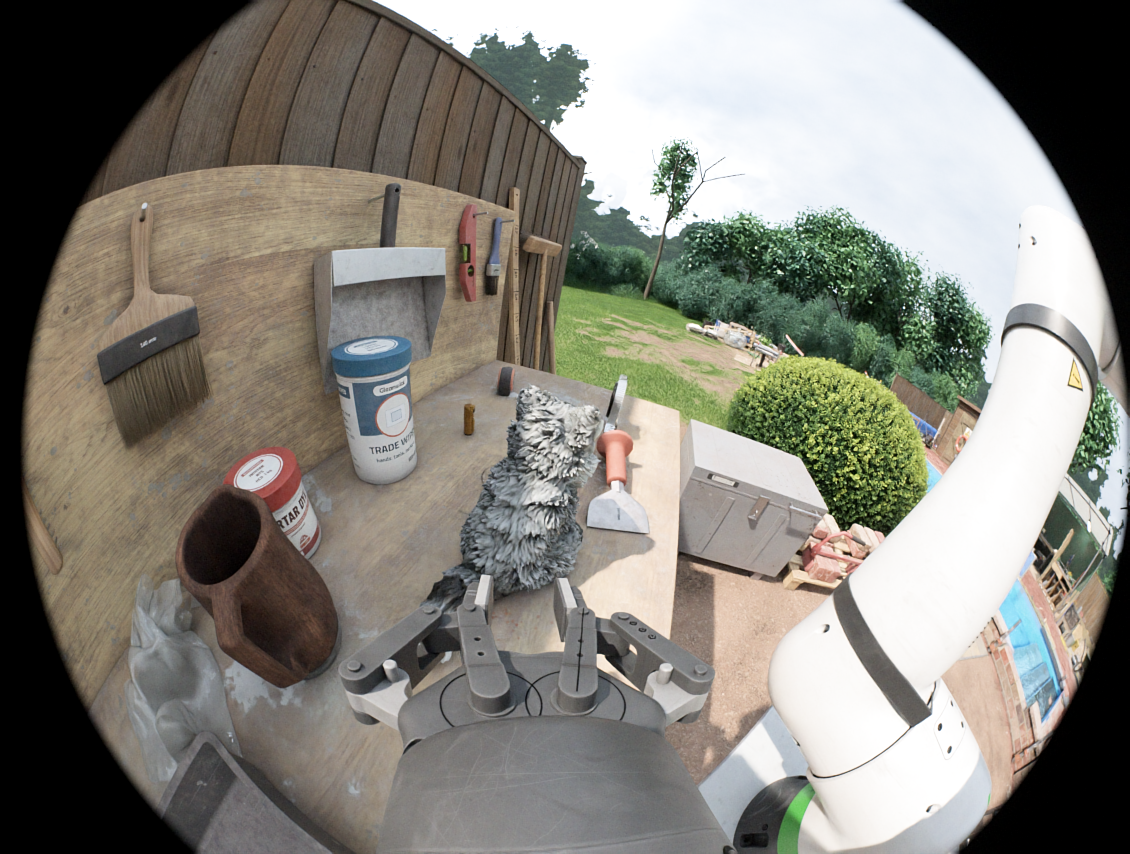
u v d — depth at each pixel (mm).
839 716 110
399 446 448
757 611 1334
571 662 93
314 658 183
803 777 169
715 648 1151
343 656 232
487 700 69
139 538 111
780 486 1275
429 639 113
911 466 1705
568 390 916
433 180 526
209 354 202
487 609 136
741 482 1258
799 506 1221
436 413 677
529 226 1047
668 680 95
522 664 96
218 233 143
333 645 218
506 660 97
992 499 70
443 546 394
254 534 191
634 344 5783
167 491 164
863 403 1972
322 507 386
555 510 348
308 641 176
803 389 2244
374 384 370
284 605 160
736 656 1116
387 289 454
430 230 516
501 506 332
